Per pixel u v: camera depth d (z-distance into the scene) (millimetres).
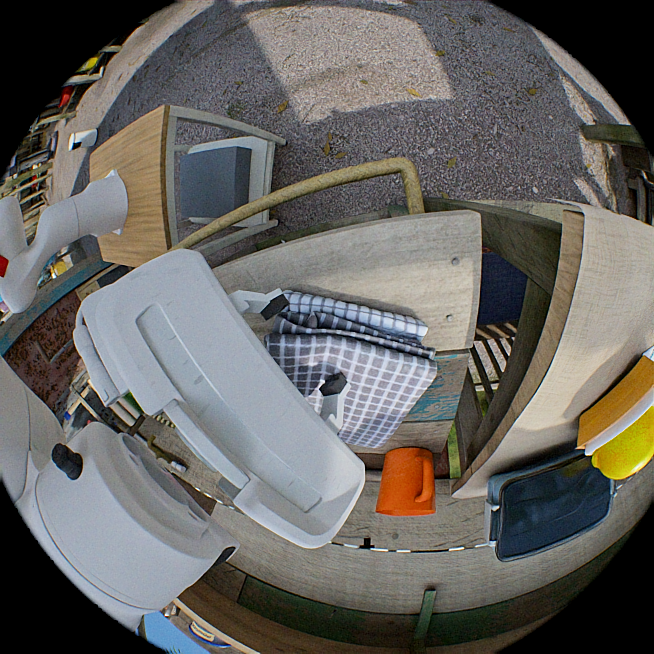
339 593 225
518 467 199
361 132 584
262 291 213
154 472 71
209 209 649
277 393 111
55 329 569
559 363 97
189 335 89
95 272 836
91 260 828
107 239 373
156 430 796
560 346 92
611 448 52
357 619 153
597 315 63
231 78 434
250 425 94
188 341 88
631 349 55
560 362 96
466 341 194
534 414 130
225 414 90
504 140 430
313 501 98
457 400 249
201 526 53
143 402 64
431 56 279
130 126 171
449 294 170
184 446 692
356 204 773
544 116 254
